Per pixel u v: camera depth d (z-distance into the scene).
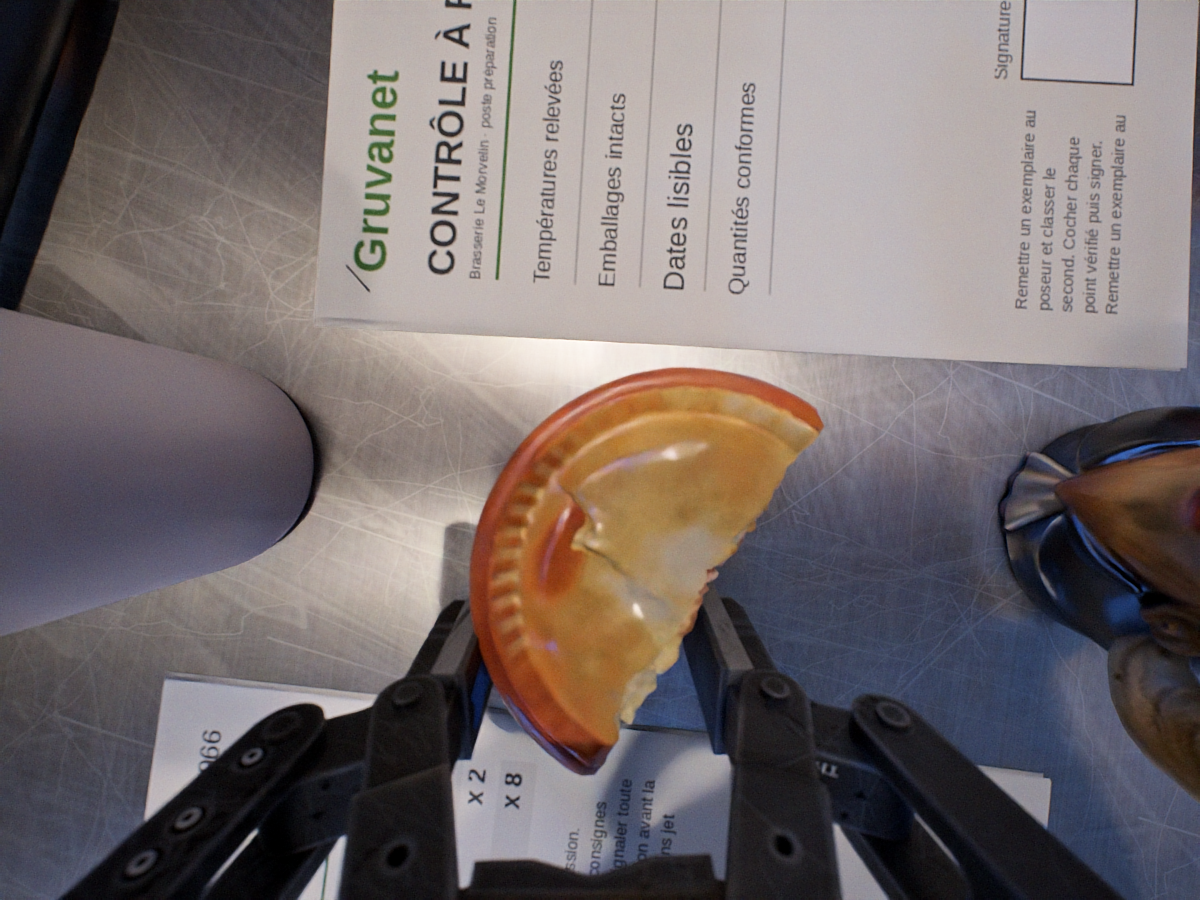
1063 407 0.150
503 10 0.152
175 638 0.148
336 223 0.150
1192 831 0.147
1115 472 0.119
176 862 0.055
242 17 0.153
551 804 0.146
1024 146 0.151
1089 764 0.148
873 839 0.076
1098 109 0.151
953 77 0.152
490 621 0.098
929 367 0.151
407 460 0.150
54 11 0.139
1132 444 0.121
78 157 0.152
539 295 0.150
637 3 0.152
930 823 0.063
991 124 0.151
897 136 0.151
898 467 0.150
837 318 0.150
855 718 0.077
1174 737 0.108
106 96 0.152
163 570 0.107
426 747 0.070
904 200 0.151
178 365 0.112
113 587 0.097
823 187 0.151
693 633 0.114
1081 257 0.151
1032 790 0.146
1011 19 0.152
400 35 0.151
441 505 0.149
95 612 0.149
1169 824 0.147
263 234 0.151
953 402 0.150
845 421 0.150
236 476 0.115
